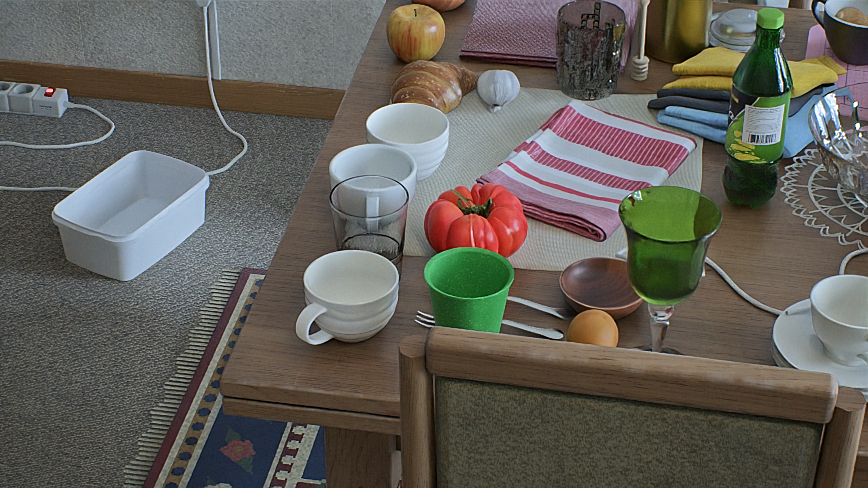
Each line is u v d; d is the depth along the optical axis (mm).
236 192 3367
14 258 3180
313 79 3561
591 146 2005
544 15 2277
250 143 3518
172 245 3196
